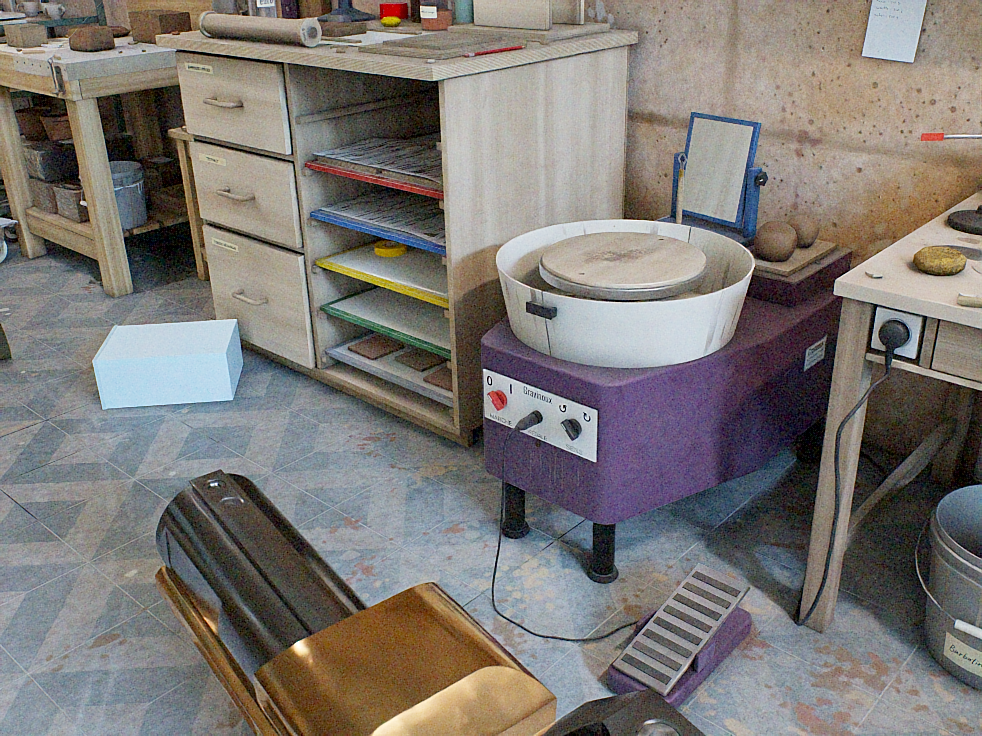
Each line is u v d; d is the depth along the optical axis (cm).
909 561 184.3
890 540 190.5
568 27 221.4
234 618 119.6
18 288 334.7
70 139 354.8
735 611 166.4
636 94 236.3
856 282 140.8
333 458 224.6
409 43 199.7
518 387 173.2
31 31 328.1
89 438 236.2
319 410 246.6
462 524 199.1
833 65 201.7
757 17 209.3
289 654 100.7
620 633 168.0
